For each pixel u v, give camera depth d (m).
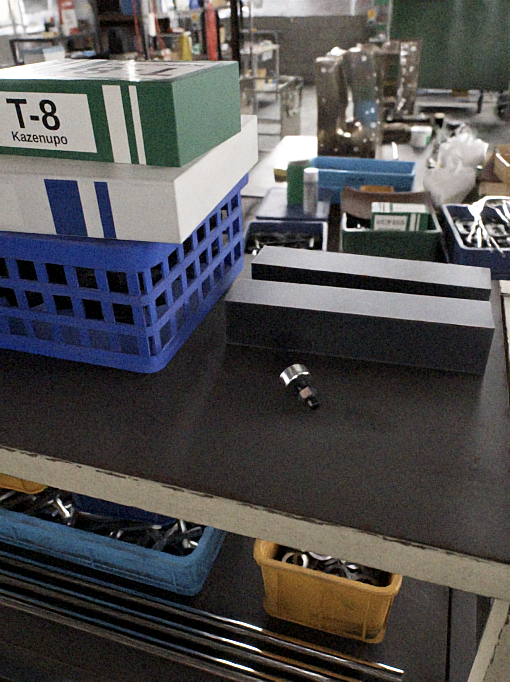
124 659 0.807
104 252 0.555
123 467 0.530
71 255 0.570
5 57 8.091
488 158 2.968
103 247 0.552
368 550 0.472
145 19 5.270
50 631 0.845
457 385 0.623
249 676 0.759
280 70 11.087
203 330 0.738
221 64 0.615
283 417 0.585
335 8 10.239
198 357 0.684
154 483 0.517
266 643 0.807
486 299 0.690
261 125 7.963
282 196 3.000
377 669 0.766
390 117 4.672
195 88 0.554
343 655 0.783
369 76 3.720
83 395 0.626
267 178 3.624
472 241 2.114
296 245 2.429
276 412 0.592
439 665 0.788
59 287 0.618
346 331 0.655
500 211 2.318
